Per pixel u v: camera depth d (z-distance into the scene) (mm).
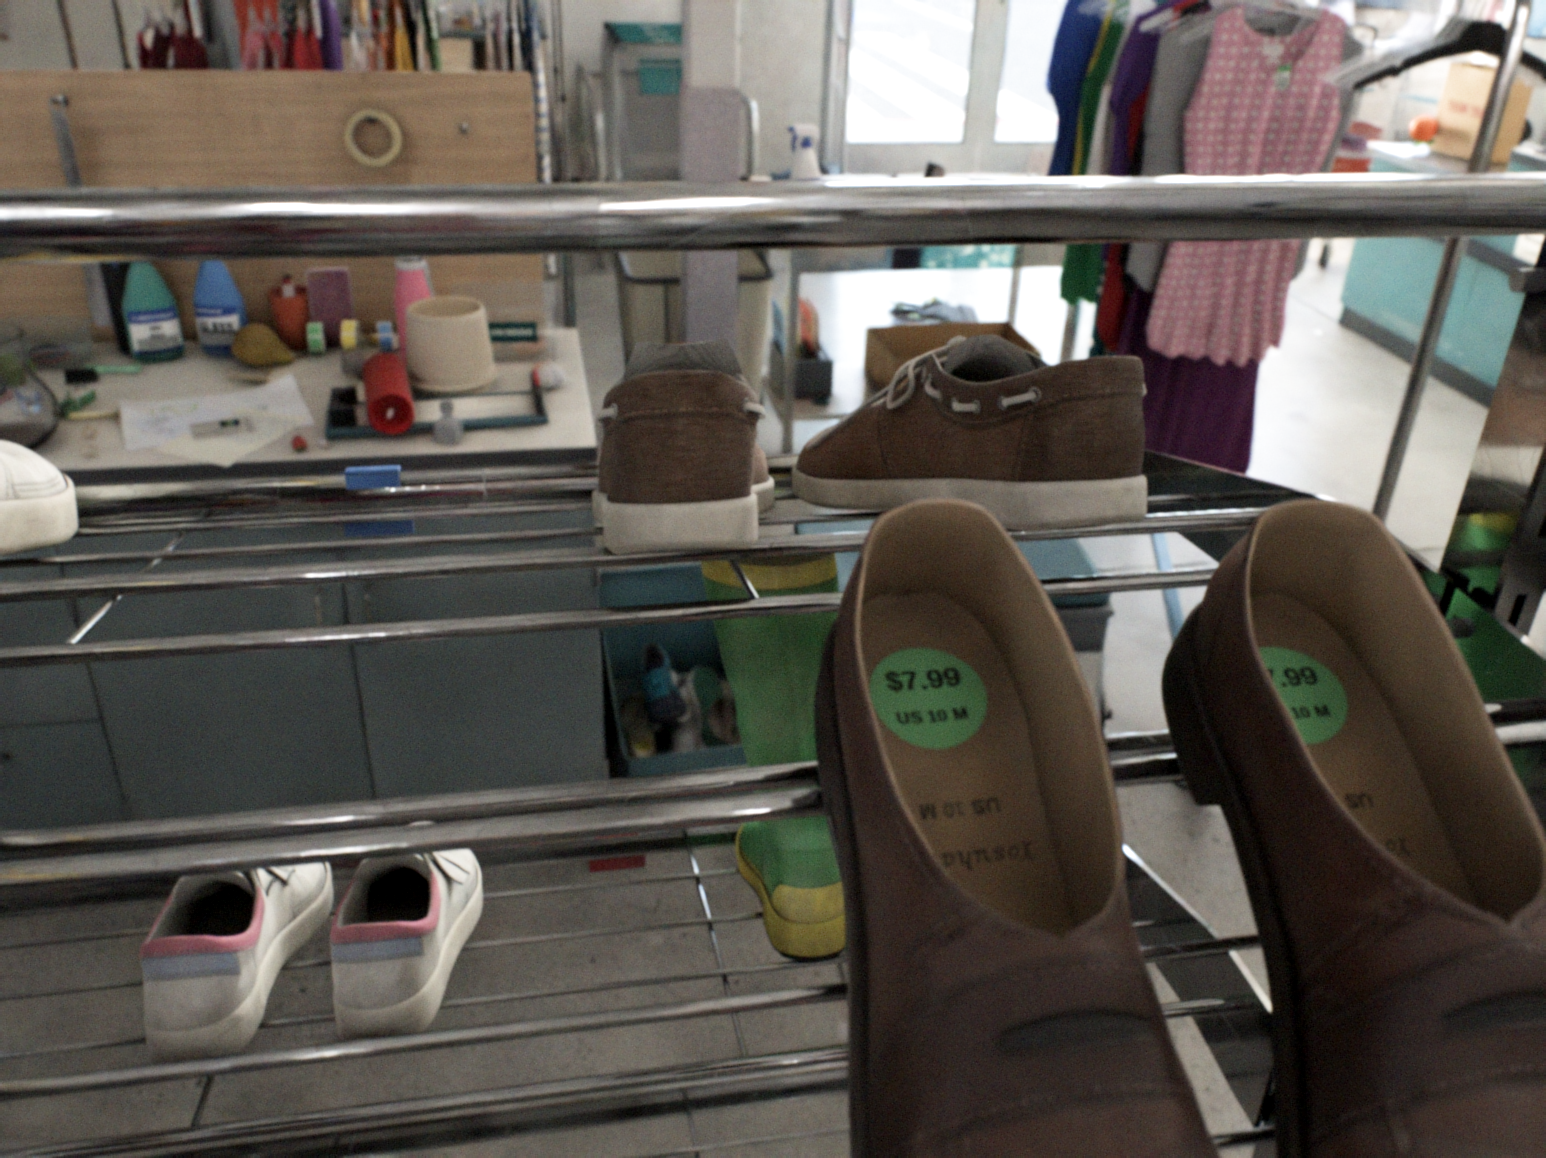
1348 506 432
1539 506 529
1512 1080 339
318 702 2384
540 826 420
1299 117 2874
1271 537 448
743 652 754
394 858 775
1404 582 428
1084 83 3280
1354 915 365
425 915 840
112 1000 2239
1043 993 324
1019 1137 318
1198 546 779
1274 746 396
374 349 2592
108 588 548
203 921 836
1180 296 3041
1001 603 438
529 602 2363
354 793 2494
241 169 2481
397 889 876
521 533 699
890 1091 340
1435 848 416
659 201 416
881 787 368
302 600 2280
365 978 709
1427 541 3926
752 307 3888
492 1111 1091
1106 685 3187
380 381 2194
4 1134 2003
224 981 704
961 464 629
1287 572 466
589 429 2271
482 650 2394
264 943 769
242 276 2575
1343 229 464
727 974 801
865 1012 375
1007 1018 324
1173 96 2861
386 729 2438
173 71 2382
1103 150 3276
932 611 456
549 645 2414
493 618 555
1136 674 3234
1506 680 536
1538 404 518
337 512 796
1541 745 485
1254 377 3293
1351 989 361
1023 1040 323
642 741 2834
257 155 2474
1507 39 2132
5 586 541
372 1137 1076
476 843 417
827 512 3976
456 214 407
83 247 392
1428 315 2359
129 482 2100
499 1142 2017
